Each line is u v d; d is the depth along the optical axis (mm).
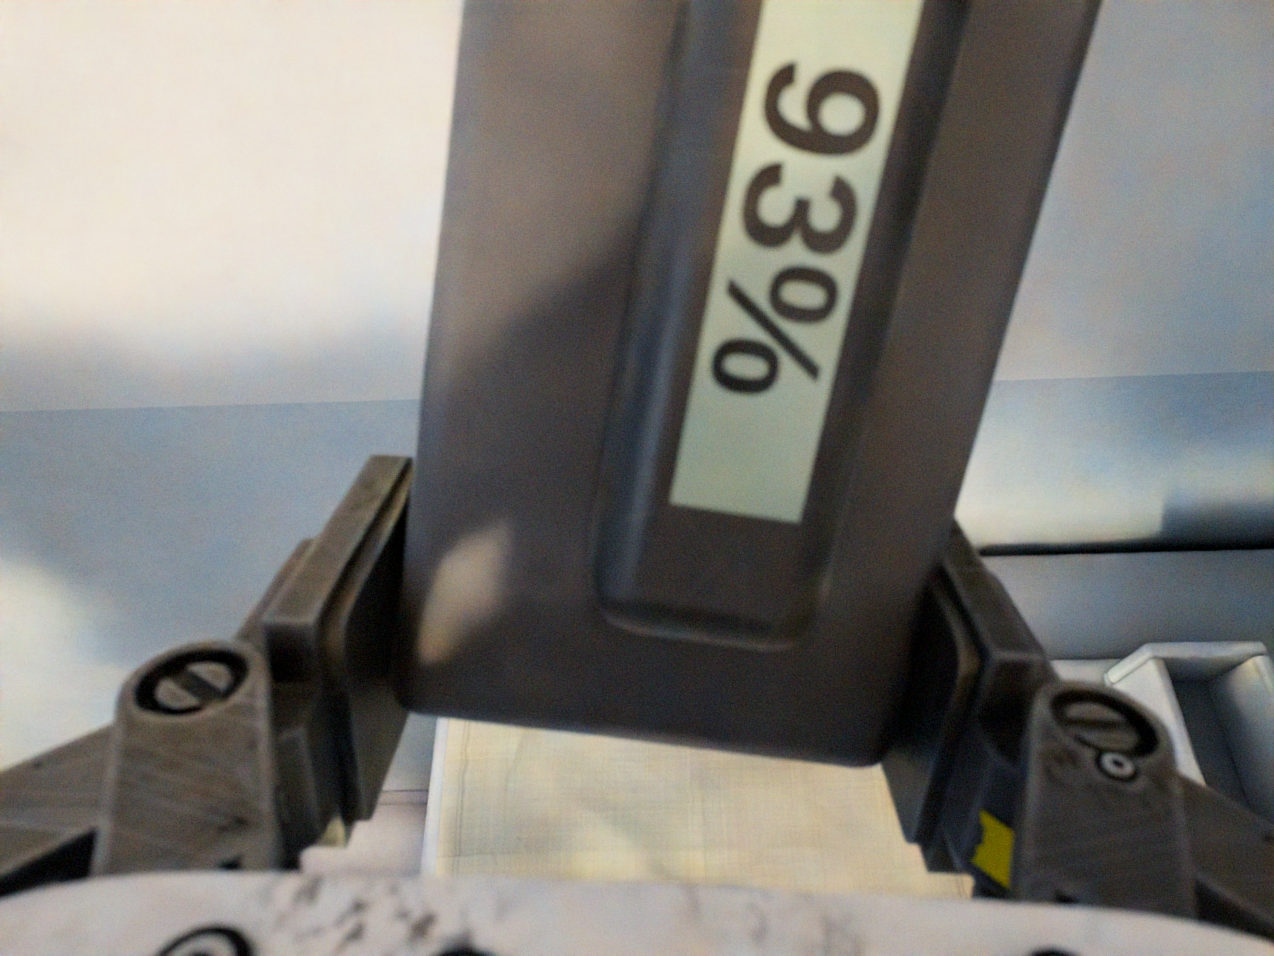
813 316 68
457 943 51
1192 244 343
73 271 347
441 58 269
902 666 103
